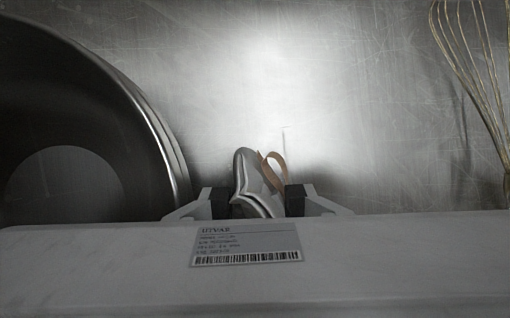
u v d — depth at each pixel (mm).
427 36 263
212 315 63
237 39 261
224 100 261
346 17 262
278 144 262
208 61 261
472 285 65
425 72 263
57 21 259
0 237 91
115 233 91
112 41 259
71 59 176
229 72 261
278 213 135
